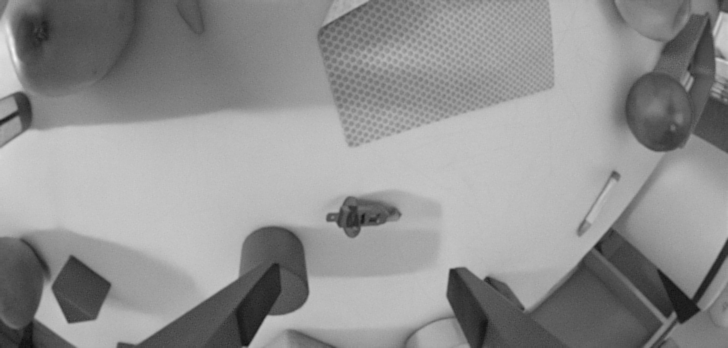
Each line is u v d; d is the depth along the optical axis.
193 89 0.137
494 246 0.246
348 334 0.251
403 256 0.222
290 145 0.164
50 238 0.140
